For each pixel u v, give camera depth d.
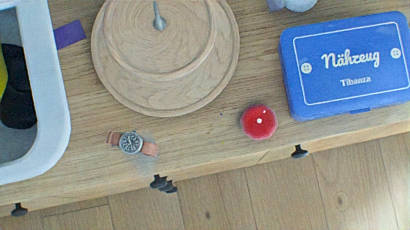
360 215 2.128
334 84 1.286
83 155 1.348
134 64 1.204
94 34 1.349
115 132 1.352
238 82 1.363
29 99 1.305
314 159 2.147
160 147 1.349
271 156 1.830
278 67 1.366
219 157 1.347
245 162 1.851
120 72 1.345
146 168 1.345
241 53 1.369
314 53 1.292
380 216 2.127
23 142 1.347
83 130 1.353
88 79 1.364
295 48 1.293
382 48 1.293
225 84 1.338
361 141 2.063
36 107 1.123
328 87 1.285
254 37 1.372
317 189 2.137
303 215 2.128
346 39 1.295
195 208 2.131
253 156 1.668
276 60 1.367
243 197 2.135
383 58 1.291
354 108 1.283
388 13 1.301
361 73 1.288
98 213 2.130
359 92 1.284
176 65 1.203
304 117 1.282
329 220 2.127
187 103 1.338
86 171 1.344
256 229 2.124
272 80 1.363
